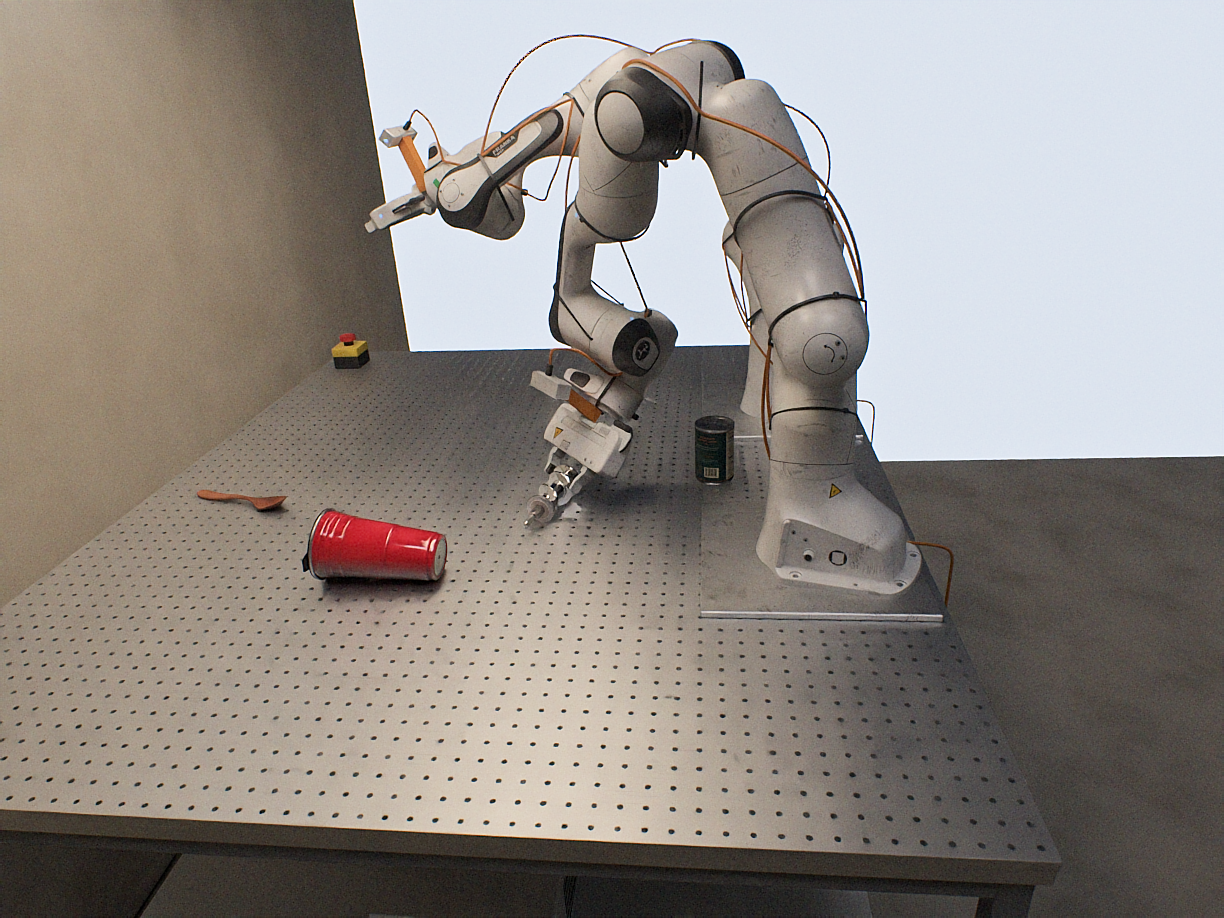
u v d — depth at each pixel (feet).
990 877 2.319
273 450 5.261
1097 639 7.294
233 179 6.535
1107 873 5.186
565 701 2.967
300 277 7.658
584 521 4.190
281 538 4.188
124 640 3.448
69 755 2.839
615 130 2.987
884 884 2.420
